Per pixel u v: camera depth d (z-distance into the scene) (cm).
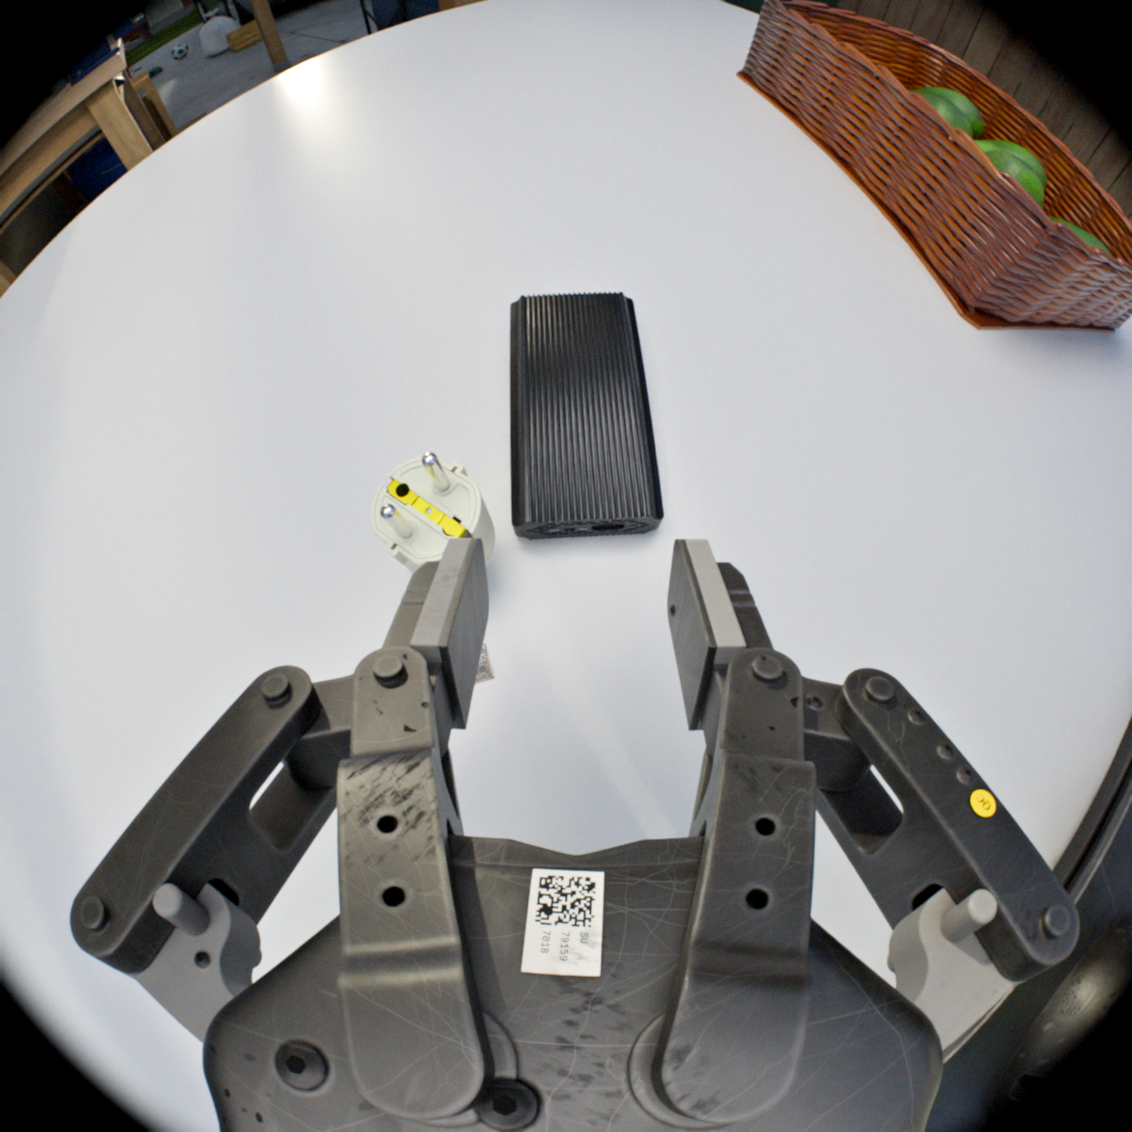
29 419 25.1
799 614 21.0
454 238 26.8
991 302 24.2
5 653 20.3
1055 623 20.6
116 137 53.7
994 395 24.3
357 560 21.8
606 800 19.2
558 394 21.2
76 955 15.2
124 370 25.4
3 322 29.7
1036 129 23.6
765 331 24.9
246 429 23.6
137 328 26.4
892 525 22.1
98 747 19.2
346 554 21.8
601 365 21.7
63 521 22.6
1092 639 20.2
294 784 8.0
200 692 20.2
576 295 22.8
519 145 29.7
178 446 23.6
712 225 27.1
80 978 14.7
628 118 31.0
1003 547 21.8
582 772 19.5
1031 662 20.1
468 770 19.5
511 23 39.5
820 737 7.2
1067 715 19.2
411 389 23.9
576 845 18.8
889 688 7.0
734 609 9.8
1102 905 12.0
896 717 6.7
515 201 27.7
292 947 17.1
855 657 20.5
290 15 244.6
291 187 29.6
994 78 94.6
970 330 25.7
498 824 19.0
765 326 24.9
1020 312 24.1
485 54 35.9
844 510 22.2
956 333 25.5
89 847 17.6
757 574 21.5
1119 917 11.5
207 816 5.3
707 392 23.8
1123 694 19.2
